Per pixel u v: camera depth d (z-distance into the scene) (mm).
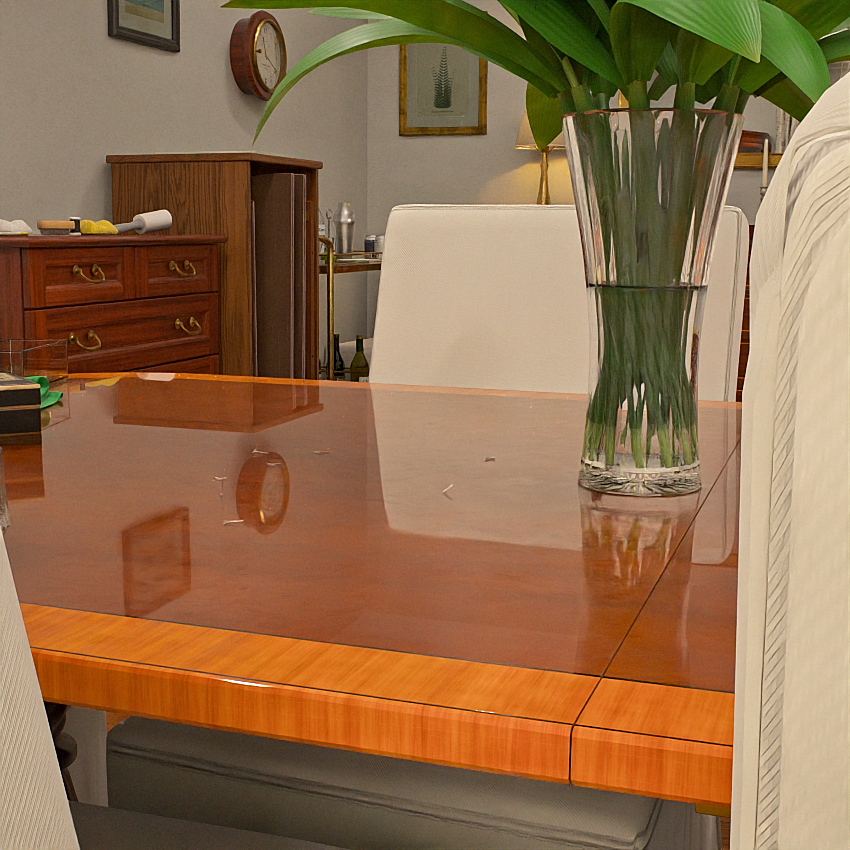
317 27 4996
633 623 615
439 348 1580
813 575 125
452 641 583
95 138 3600
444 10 856
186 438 1134
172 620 610
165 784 1145
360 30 916
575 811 1005
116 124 3697
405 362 1596
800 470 121
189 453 1059
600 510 857
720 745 466
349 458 1043
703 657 562
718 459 1051
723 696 515
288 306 3668
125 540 764
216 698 533
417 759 508
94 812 991
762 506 129
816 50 689
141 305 3115
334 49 913
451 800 1039
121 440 1121
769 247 129
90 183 3591
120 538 769
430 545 759
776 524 127
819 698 132
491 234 1576
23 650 297
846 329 113
